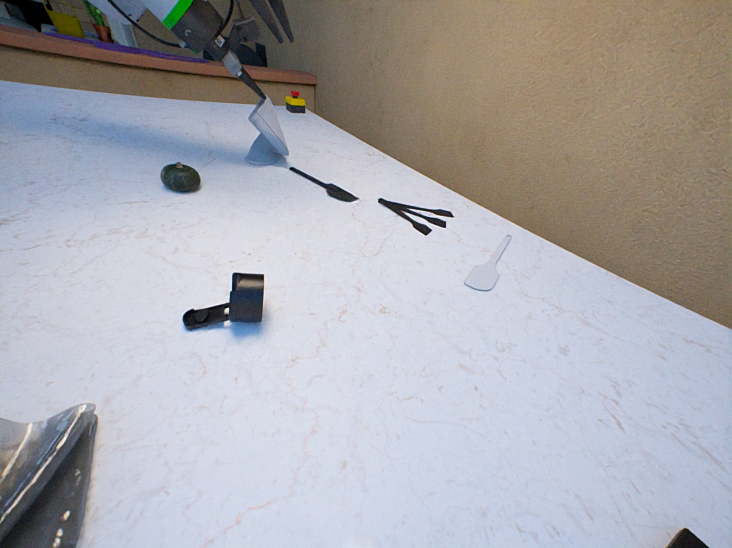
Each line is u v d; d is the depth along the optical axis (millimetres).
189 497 301
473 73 1161
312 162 1063
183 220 676
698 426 425
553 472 353
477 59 1140
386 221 783
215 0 2643
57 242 572
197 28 752
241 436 344
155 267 547
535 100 1015
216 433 344
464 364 452
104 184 757
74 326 438
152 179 810
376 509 306
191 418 354
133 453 326
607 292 638
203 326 456
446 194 970
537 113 1018
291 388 393
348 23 1662
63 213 643
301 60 2134
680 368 499
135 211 681
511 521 314
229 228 673
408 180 1033
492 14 1072
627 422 414
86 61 1557
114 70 1607
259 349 434
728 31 725
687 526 337
